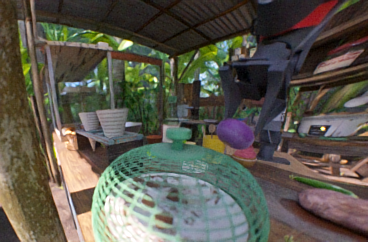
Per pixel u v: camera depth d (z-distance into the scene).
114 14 1.449
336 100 1.806
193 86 2.155
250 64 0.167
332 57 0.814
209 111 4.074
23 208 0.176
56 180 1.912
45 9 1.243
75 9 1.318
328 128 0.747
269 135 0.419
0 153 0.147
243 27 1.305
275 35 0.158
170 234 0.163
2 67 0.126
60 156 0.542
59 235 0.233
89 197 0.262
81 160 0.477
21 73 0.154
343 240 0.116
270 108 0.183
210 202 0.209
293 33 0.148
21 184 0.169
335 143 0.673
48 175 2.275
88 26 1.689
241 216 0.156
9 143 0.150
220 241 0.084
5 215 1.387
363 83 1.682
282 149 0.956
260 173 0.287
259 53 0.174
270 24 0.144
